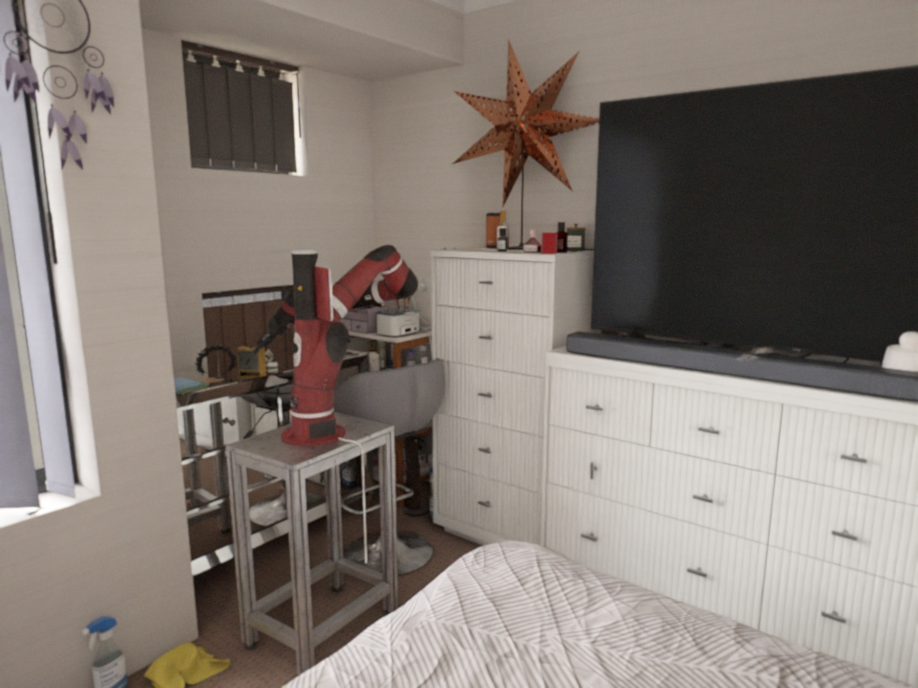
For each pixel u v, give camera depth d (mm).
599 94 2580
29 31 1683
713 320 2157
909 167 1764
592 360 2203
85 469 1924
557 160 2578
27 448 1729
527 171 2839
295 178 3026
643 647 1244
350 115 3244
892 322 1846
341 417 2293
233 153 2809
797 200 1946
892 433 1704
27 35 1580
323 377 2009
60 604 1830
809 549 1880
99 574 1909
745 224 2047
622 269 2326
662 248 2224
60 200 1730
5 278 1637
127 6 1778
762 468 1925
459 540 2883
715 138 2061
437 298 2710
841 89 1832
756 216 2023
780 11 2148
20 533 1726
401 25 2614
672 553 2149
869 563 1788
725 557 2039
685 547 2117
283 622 2291
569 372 2281
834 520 1825
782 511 1909
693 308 2191
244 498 2044
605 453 2245
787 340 2025
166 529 2063
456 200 3105
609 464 2242
